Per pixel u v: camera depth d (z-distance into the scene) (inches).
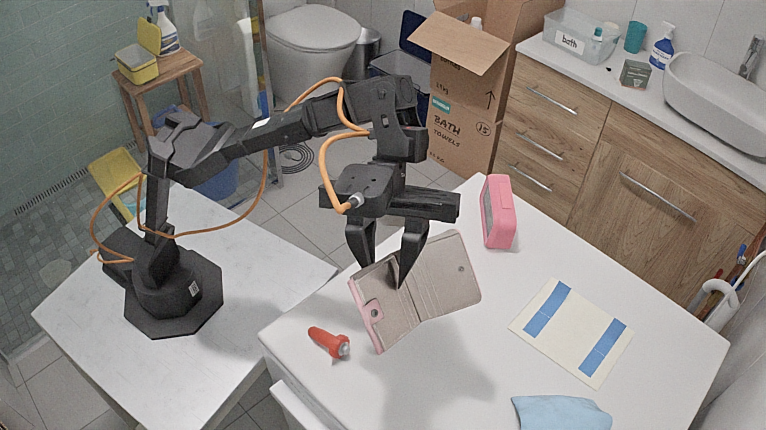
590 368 30.16
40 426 55.61
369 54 106.02
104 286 38.67
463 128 84.68
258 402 61.99
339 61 91.77
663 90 57.77
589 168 68.94
